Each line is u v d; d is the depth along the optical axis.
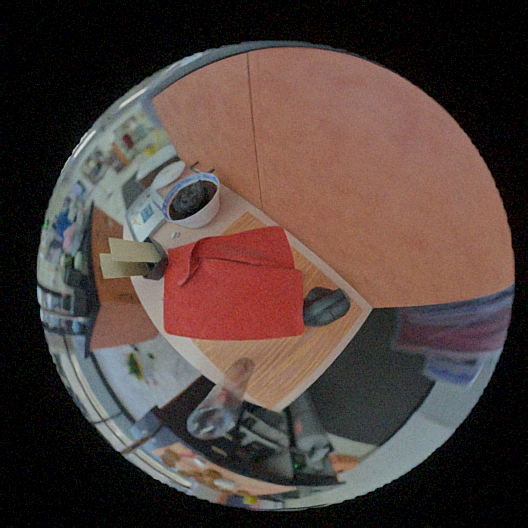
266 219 0.354
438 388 0.734
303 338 0.291
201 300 0.304
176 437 0.221
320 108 0.071
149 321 0.925
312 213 0.225
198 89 0.073
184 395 0.474
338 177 0.135
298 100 0.072
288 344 0.288
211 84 0.064
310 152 0.129
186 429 0.295
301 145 0.127
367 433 0.853
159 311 0.298
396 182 0.088
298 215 0.258
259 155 0.185
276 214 0.314
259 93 0.077
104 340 0.489
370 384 1.048
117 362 0.996
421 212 0.087
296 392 0.263
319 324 0.270
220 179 0.356
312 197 0.194
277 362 0.279
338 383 1.069
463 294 0.077
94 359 0.861
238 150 0.200
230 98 0.093
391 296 0.218
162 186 0.366
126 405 0.800
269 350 0.285
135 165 1.912
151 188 0.385
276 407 0.252
